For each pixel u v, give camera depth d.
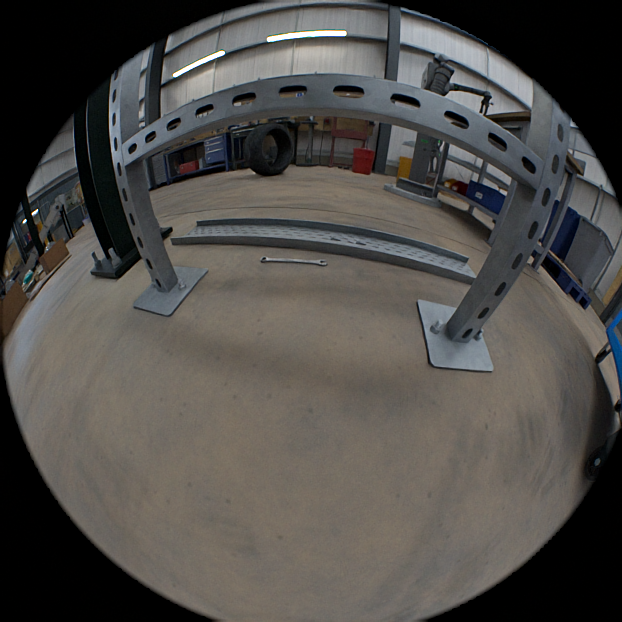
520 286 0.497
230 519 0.109
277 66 1.472
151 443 0.146
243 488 0.139
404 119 0.095
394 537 0.101
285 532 0.109
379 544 0.096
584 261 0.593
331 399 0.222
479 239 0.797
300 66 1.496
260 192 0.966
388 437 0.189
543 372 0.232
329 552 0.092
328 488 0.149
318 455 0.175
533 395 0.200
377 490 0.146
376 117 0.108
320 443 0.184
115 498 0.066
